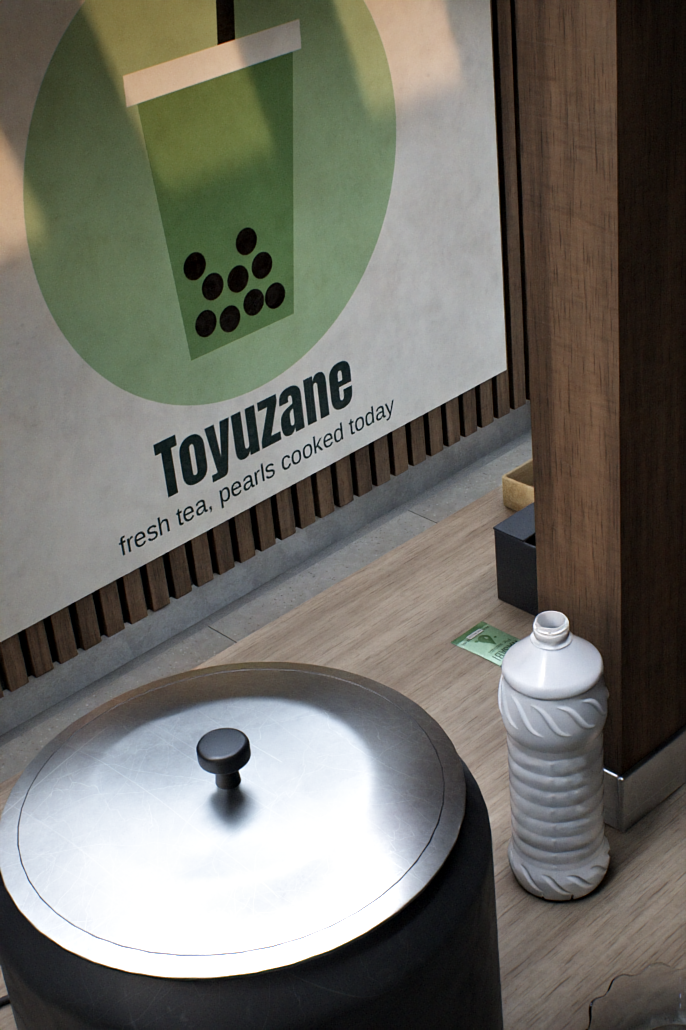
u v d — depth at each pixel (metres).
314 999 0.927
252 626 3.415
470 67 3.444
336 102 3.214
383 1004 0.946
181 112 2.961
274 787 1.030
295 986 0.926
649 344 1.231
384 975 0.943
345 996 0.933
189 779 1.045
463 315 3.678
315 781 1.032
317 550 3.641
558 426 1.286
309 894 0.954
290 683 1.136
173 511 3.253
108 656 3.304
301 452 3.453
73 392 2.990
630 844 1.416
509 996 1.282
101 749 1.086
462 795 1.029
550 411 1.286
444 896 0.979
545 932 1.336
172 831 1.004
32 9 2.687
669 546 1.341
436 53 3.362
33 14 2.692
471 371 3.759
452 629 1.721
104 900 0.967
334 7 3.134
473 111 3.492
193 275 3.099
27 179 2.782
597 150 1.143
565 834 1.327
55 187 2.825
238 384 3.267
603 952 1.312
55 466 3.014
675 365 1.264
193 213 3.053
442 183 3.496
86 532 3.114
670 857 1.397
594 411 1.250
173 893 0.961
